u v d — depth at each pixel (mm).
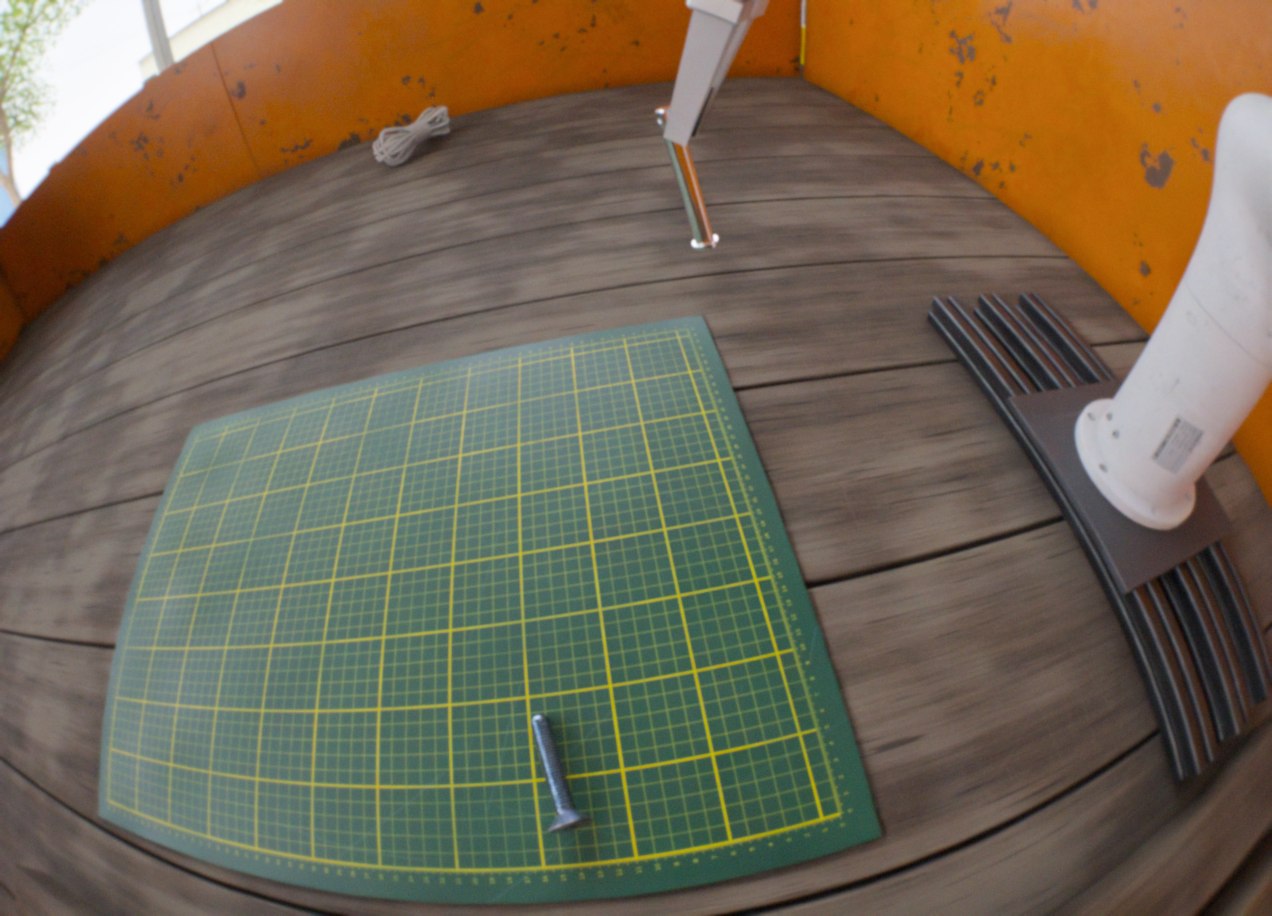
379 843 226
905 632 290
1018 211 650
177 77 848
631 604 318
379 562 349
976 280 524
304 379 503
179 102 913
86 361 678
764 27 1136
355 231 753
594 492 375
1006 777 223
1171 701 202
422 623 317
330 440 434
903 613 298
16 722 219
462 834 233
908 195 677
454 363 484
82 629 310
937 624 290
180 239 1023
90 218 1031
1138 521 272
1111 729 222
